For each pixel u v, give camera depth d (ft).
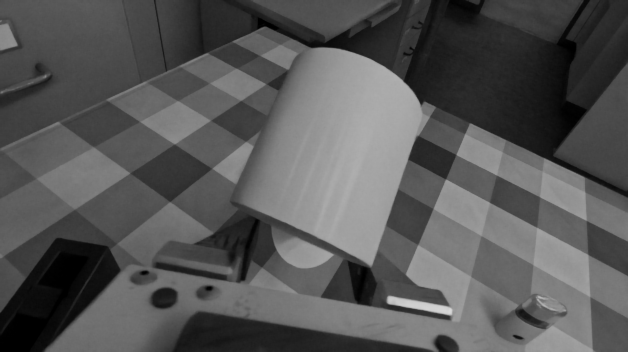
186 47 4.930
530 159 1.980
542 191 1.797
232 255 0.363
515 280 1.376
